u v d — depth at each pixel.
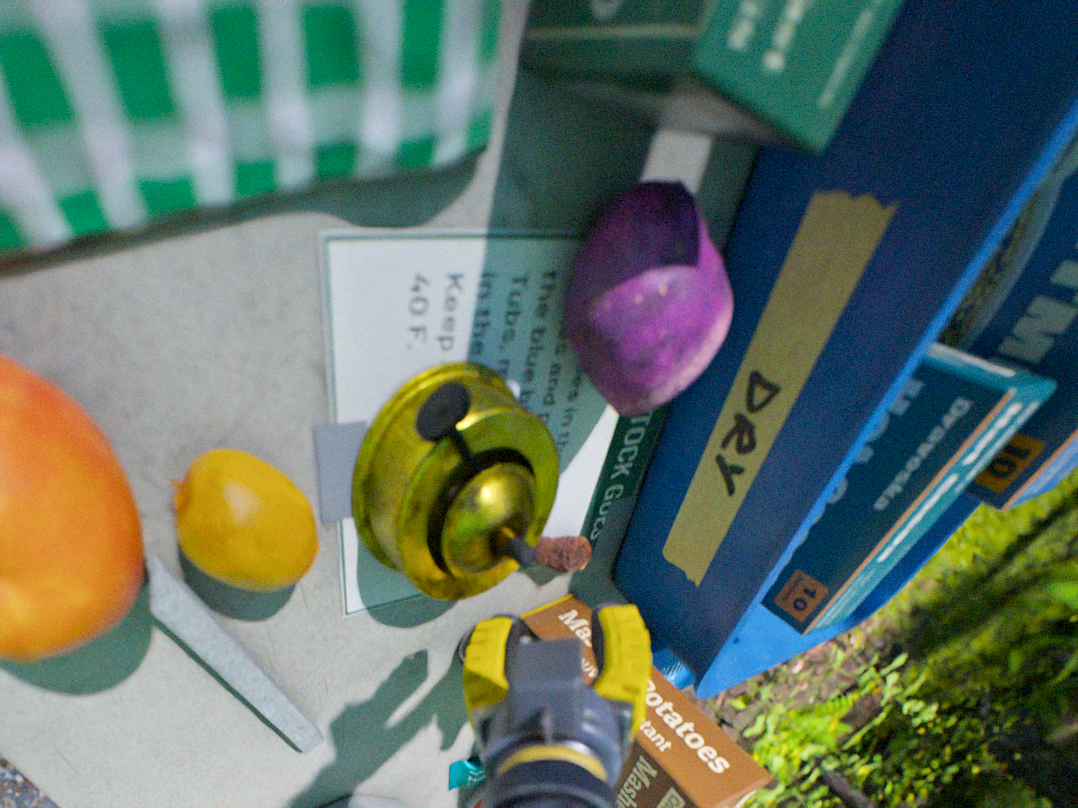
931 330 0.158
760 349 0.210
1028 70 0.124
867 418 0.181
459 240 0.169
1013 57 0.125
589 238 0.172
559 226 0.179
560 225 0.179
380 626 0.297
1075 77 0.118
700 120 0.134
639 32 0.113
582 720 0.154
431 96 0.128
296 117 0.127
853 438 0.188
